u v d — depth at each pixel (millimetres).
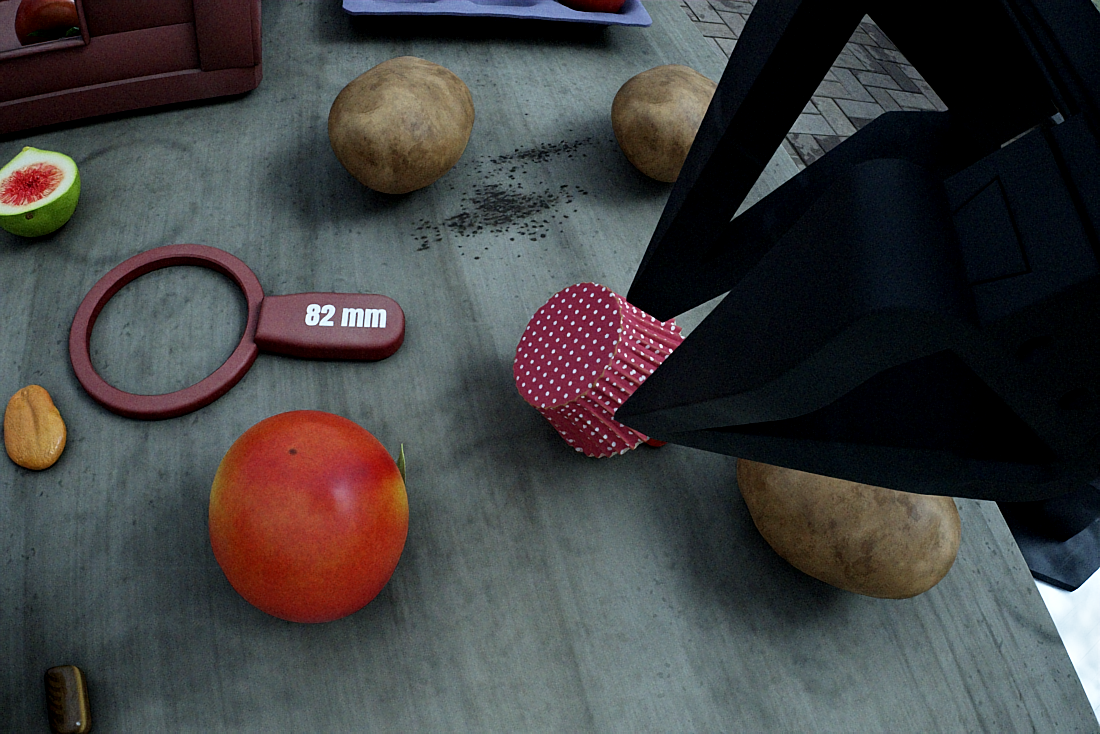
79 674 195
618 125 393
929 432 90
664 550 298
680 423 111
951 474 89
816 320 68
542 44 510
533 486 300
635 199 425
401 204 377
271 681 225
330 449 216
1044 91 100
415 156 332
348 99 326
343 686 232
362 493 214
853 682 280
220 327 304
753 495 284
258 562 199
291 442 212
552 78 484
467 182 399
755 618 288
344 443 220
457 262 362
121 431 261
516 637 260
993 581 327
